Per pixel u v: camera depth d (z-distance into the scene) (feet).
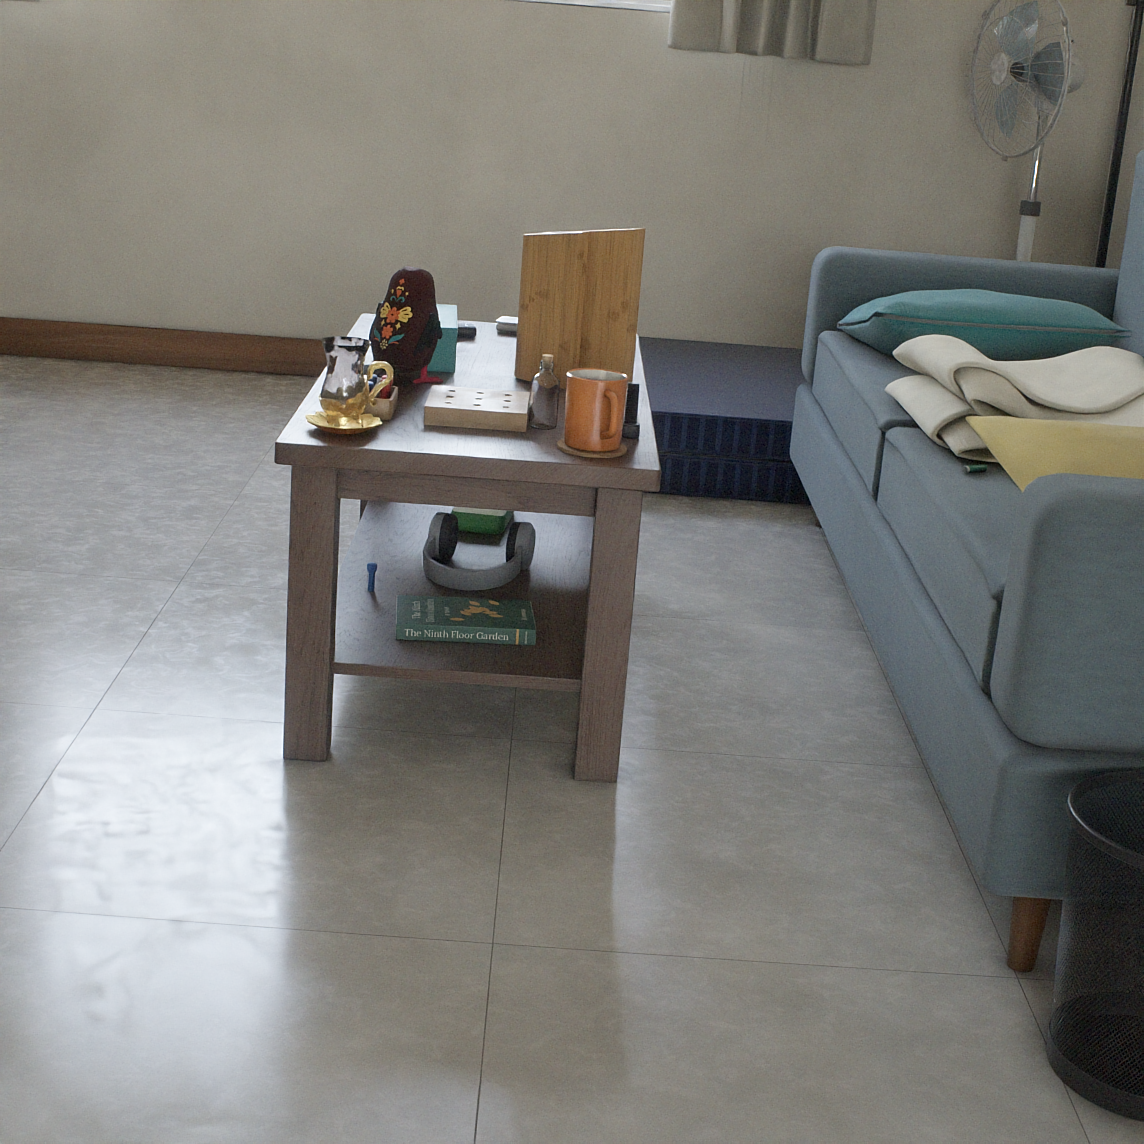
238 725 8.641
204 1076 5.886
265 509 12.110
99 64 15.403
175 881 7.127
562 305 9.120
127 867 7.205
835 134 15.559
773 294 15.971
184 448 13.466
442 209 15.762
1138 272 11.508
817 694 9.612
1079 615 6.289
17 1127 5.544
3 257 15.894
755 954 6.927
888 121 15.524
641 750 8.724
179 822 7.619
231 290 15.977
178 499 12.182
